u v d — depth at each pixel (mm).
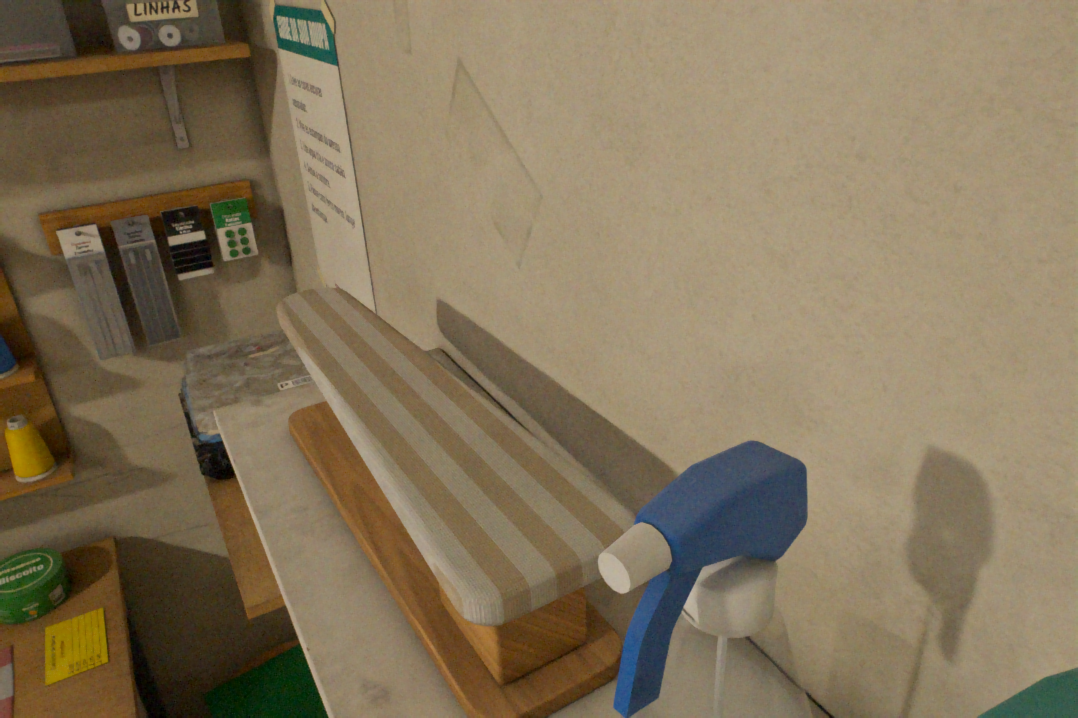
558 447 667
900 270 324
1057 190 262
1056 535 294
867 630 396
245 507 1128
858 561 389
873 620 391
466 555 402
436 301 845
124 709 1195
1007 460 304
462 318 789
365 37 823
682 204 437
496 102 601
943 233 303
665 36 413
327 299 714
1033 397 288
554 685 447
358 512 596
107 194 1355
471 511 433
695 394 473
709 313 441
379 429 513
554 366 633
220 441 1222
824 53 329
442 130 708
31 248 1331
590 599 524
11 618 1355
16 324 1352
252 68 1383
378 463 482
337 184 1074
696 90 403
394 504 459
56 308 1383
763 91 363
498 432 503
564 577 394
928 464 337
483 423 513
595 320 555
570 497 440
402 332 990
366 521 586
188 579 1705
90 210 1339
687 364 472
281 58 1168
